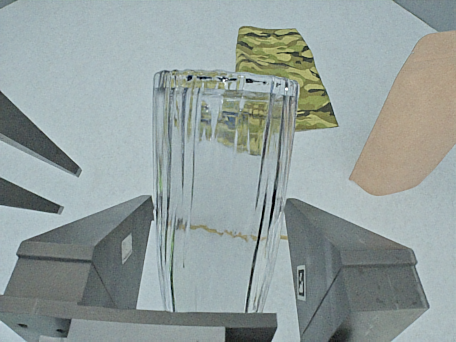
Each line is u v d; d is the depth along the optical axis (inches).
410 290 3.77
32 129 6.42
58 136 19.62
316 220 5.55
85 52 22.78
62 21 24.53
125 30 23.64
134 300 5.95
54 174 18.46
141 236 6.55
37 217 17.31
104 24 24.07
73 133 19.68
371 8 24.24
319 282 4.81
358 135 19.09
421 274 15.44
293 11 24.09
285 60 21.41
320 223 5.36
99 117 20.14
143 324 3.34
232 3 24.64
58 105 20.71
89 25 24.11
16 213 17.44
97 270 4.10
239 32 22.32
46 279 3.77
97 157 18.88
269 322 3.39
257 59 21.36
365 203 17.22
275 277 15.70
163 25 23.71
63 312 3.37
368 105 20.04
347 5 24.40
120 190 17.92
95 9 24.98
